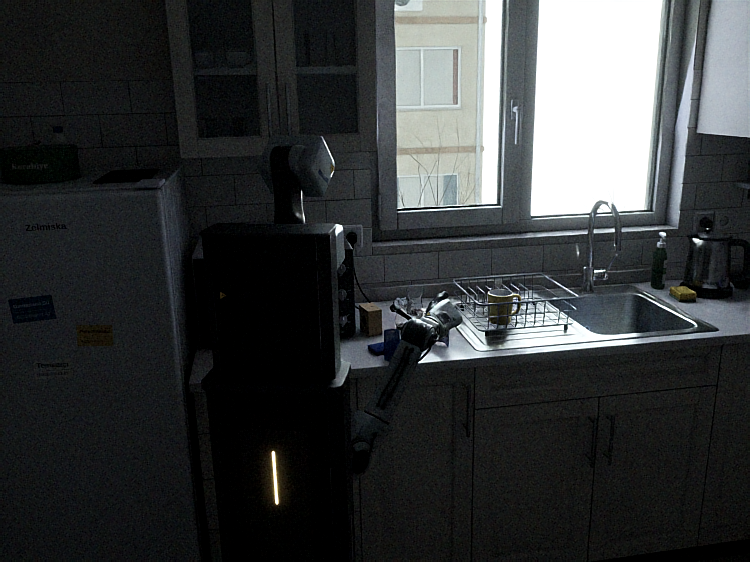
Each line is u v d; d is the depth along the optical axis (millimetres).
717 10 2375
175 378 1777
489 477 2099
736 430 2221
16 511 1798
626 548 2268
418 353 1684
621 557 2364
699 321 2186
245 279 1180
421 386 1977
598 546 2245
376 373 1895
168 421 1805
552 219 2624
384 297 2473
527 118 2501
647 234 2618
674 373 2126
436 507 2096
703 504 2275
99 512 1840
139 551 1891
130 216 1649
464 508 2113
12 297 1651
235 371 1231
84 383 1738
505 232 2605
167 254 1700
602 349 2002
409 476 2050
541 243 2551
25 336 1681
